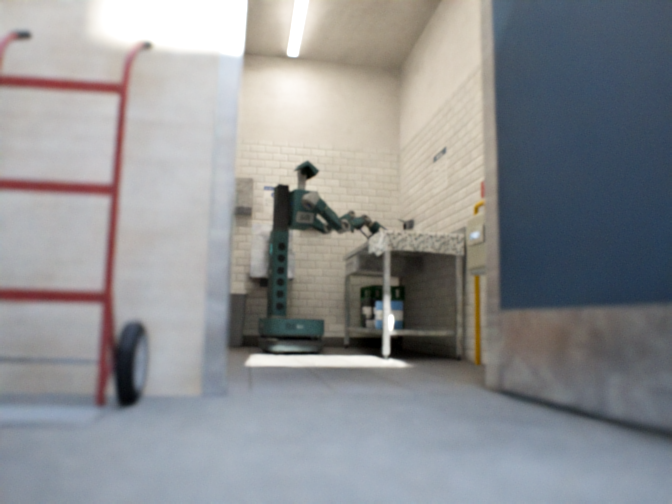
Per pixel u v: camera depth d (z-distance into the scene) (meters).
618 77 1.333
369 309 4.254
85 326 1.674
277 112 5.237
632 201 1.271
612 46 1.357
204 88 1.834
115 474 0.822
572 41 1.524
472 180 3.568
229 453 0.979
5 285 1.648
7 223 1.672
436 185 4.267
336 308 5.093
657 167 1.197
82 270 1.693
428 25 4.623
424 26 4.694
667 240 1.161
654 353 1.179
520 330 1.729
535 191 1.685
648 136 1.227
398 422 1.322
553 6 1.622
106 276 1.411
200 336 1.729
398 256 4.511
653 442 1.111
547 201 1.619
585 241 1.436
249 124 5.175
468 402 1.675
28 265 1.667
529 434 1.195
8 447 0.957
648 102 1.230
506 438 1.151
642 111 1.248
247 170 5.115
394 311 3.762
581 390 1.418
